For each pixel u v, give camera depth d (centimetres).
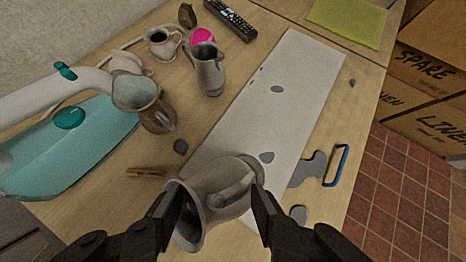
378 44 46.8
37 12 27.6
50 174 21.9
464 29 54.8
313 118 34.6
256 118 33.5
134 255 5.4
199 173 13.4
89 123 23.4
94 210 25.3
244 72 38.7
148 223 7.0
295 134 32.7
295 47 42.7
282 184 28.7
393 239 81.3
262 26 45.7
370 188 90.1
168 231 8.3
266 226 8.1
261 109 34.4
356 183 90.5
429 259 79.2
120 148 29.3
